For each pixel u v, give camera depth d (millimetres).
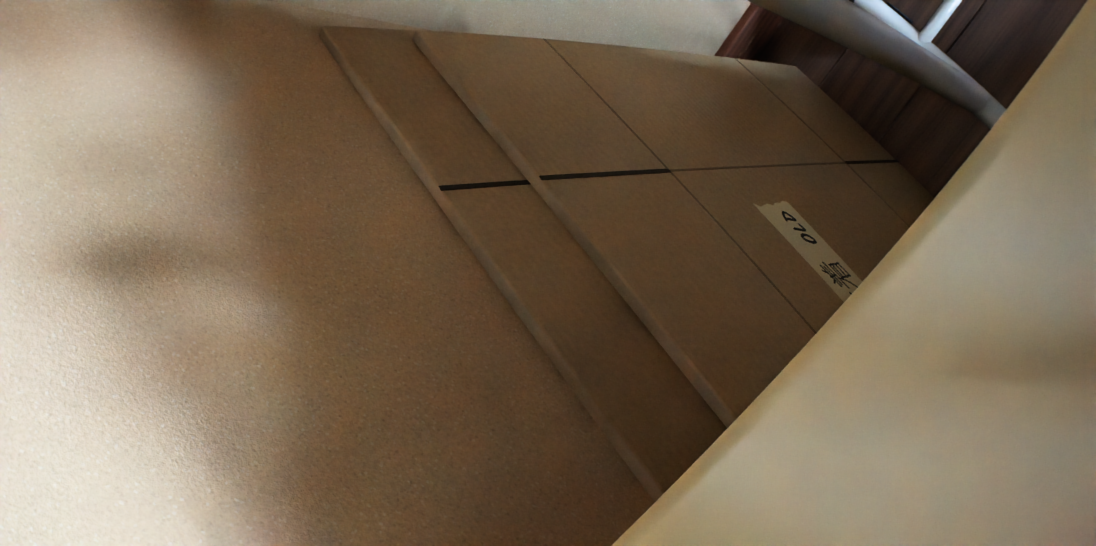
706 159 698
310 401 359
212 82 498
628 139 662
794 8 461
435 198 530
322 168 493
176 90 472
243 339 364
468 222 514
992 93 853
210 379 338
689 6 919
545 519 381
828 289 631
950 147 891
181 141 440
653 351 501
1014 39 829
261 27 583
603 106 685
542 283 502
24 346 294
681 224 602
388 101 573
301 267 420
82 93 422
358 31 627
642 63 791
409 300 447
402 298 445
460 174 547
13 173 352
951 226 152
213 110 477
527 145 588
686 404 479
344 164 509
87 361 308
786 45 1023
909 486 159
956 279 152
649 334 511
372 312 424
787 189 729
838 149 865
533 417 430
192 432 314
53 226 346
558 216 556
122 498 275
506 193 553
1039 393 141
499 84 636
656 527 201
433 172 535
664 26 921
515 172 576
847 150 876
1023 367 143
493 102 612
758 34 1013
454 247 506
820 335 174
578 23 841
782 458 178
